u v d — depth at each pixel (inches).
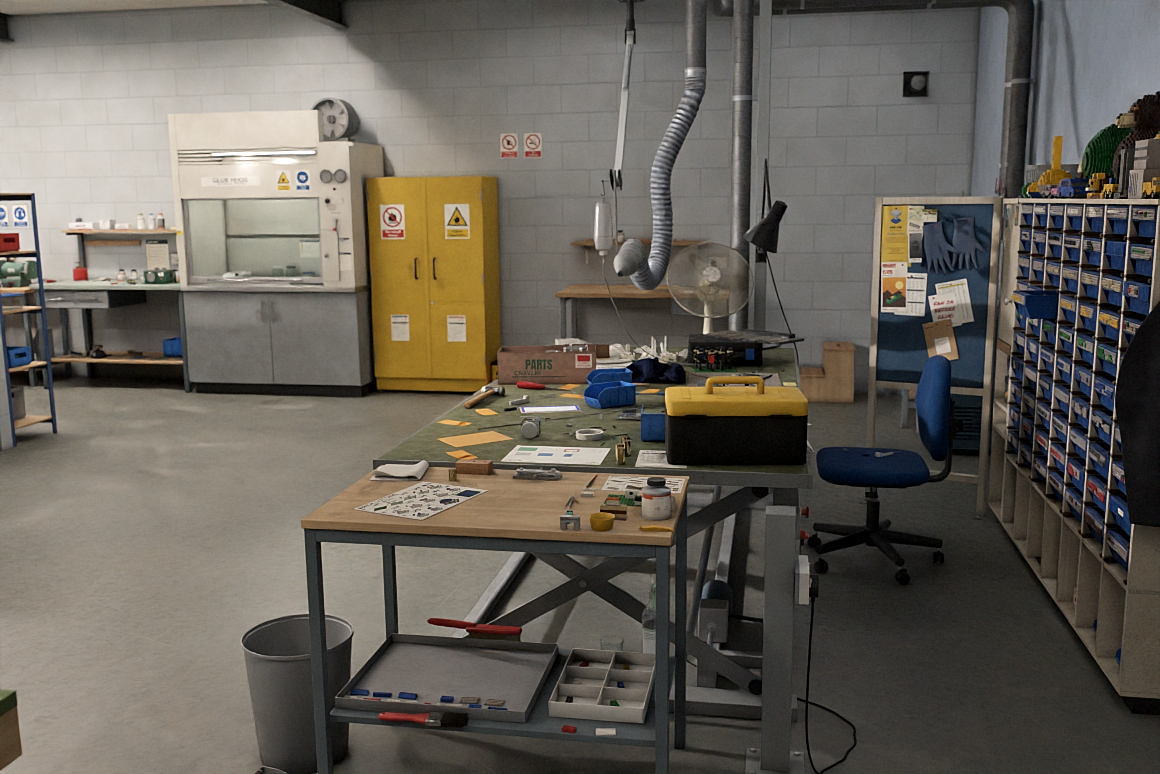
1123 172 133.28
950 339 206.54
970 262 202.66
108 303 352.93
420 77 347.35
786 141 330.31
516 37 339.64
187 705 132.98
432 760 119.32
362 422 302.76
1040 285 177.58
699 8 197.13
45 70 370.44
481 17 340.54
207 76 360.28
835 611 161.09
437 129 349.28
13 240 280.00
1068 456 153.07
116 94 367.25
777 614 112.62
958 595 167.04
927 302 207.87
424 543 100.70
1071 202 152.65
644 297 322.78
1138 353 121.45
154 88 364.40
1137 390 121.96
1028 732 124.20
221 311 343.32
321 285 339.71
